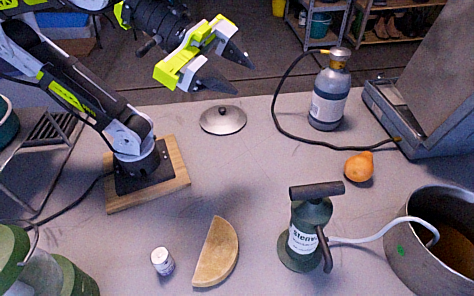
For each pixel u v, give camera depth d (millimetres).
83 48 2905
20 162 726
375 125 805
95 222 588
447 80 557
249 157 721
